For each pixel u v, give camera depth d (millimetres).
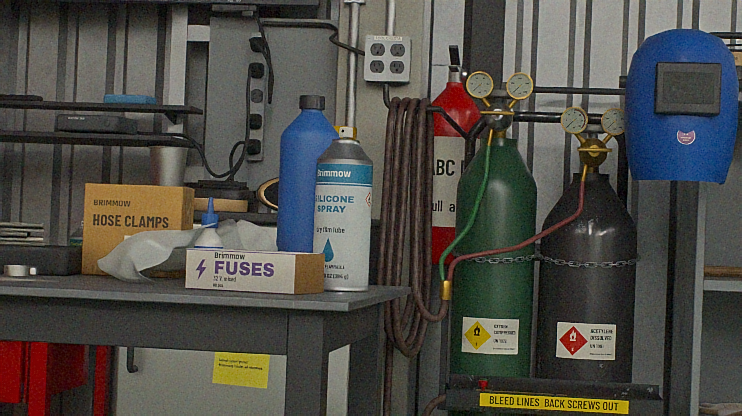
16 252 1832
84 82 3785
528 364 3212
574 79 3664
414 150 3207
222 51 3619
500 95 3227
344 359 2878
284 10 3729
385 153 3104
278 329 1520
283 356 2892
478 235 3175
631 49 3649
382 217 3096
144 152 3763
